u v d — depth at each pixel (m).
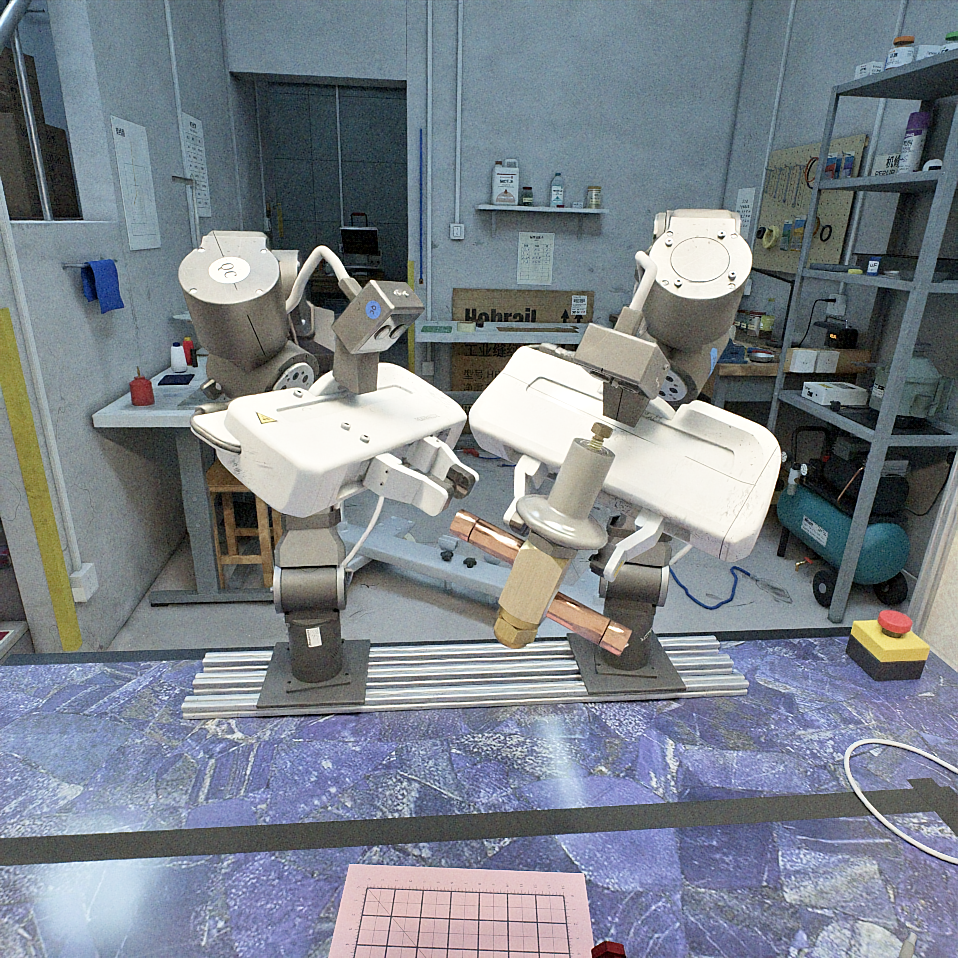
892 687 0.888
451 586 2.624
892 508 2.432
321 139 6.943
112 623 2.222
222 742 0.760
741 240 0.386
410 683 0.857
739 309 3.780
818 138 3.186
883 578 2.457
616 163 4.023
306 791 0.699
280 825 0.658
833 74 3.067
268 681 0.822
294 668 0.819
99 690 0.836
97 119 2.183
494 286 4.214
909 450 2.623
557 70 3.811
